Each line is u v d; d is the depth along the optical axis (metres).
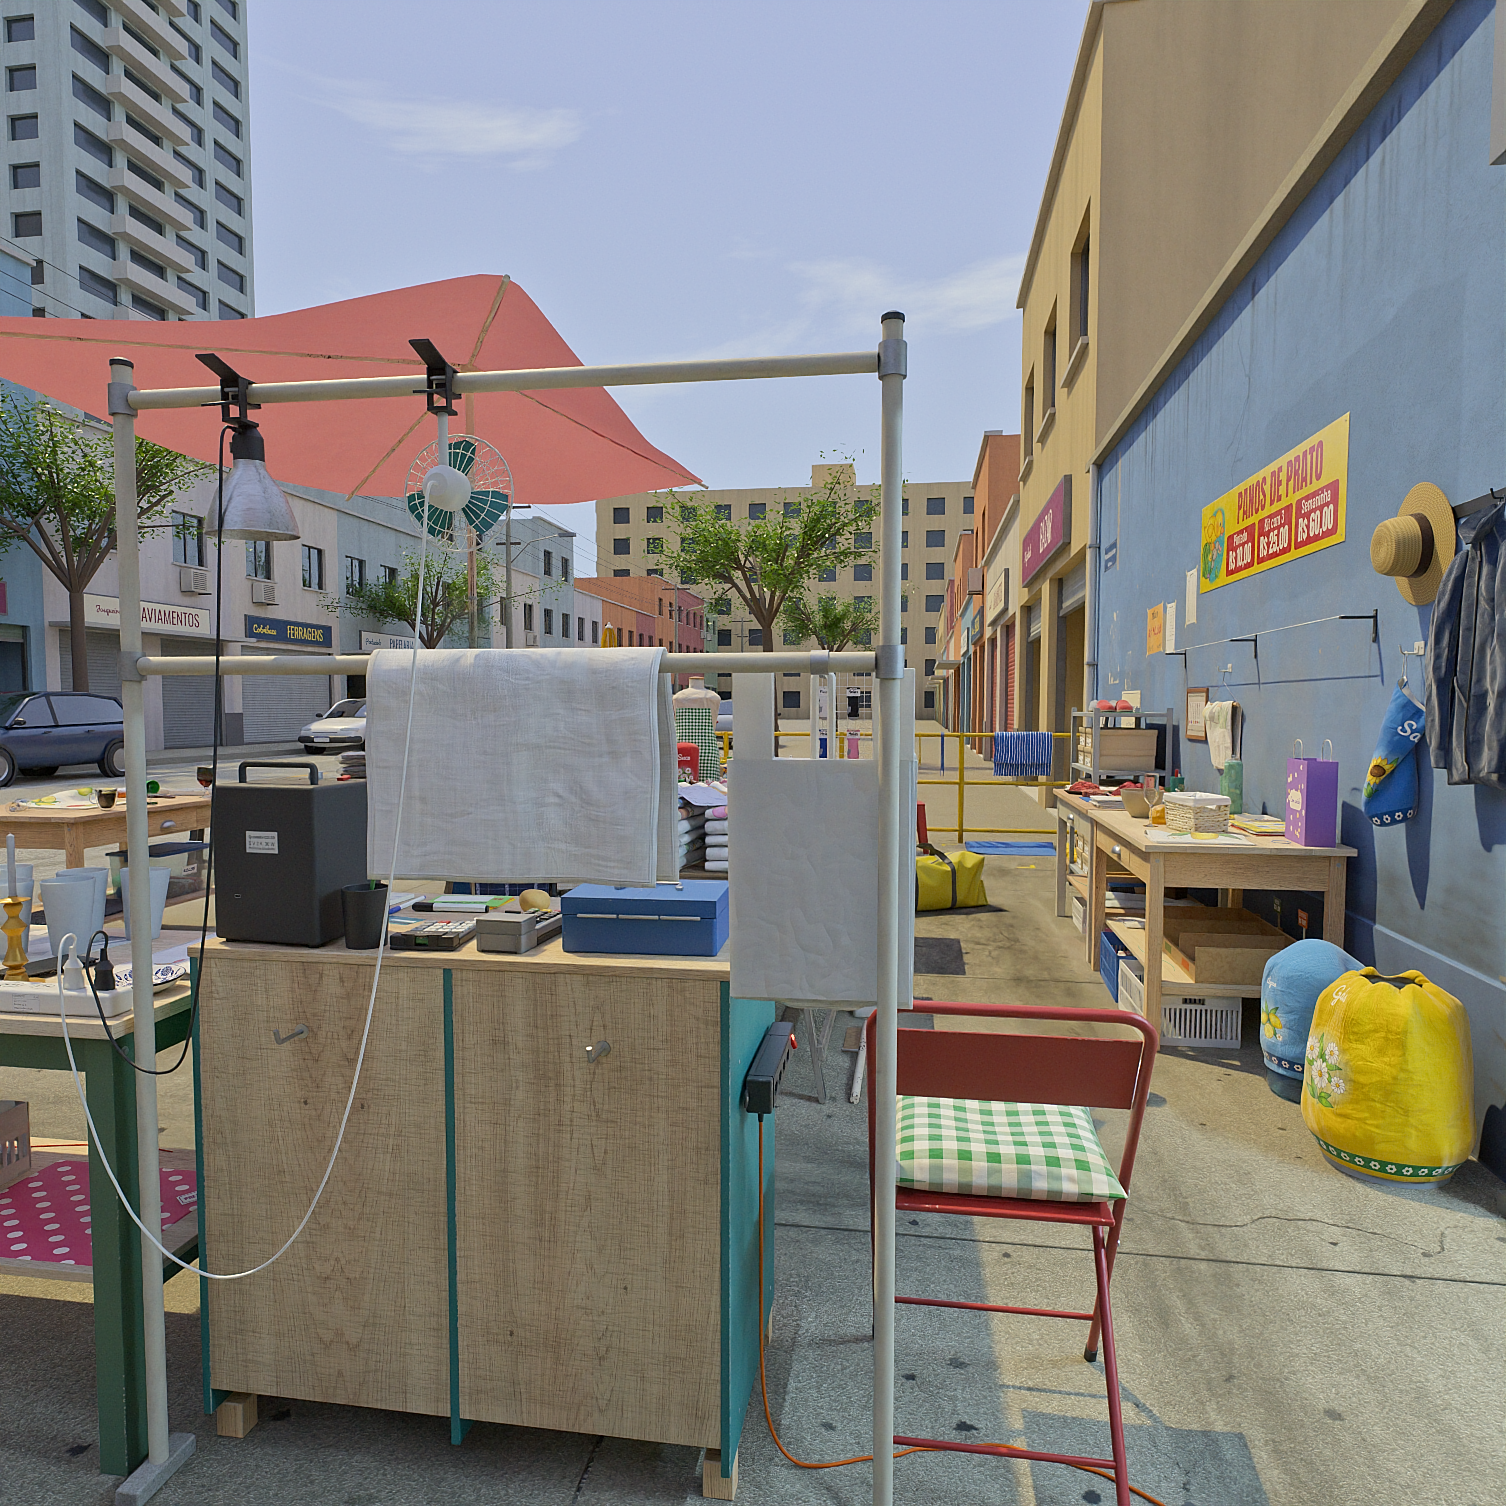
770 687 1.432
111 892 5.495
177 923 5.738
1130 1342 1.969
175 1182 1.989
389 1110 1.598
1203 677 5.466
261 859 1.628
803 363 1.350
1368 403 3.490
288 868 1.615
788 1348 1.950
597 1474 1.630
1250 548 4.705
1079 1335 1.991
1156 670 6.540
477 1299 1.592
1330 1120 2.667
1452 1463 1.655
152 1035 1.580
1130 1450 1.683
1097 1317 1.831
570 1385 1.575
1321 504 3.881
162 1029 1.709
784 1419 1.756
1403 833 3.208
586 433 3.762
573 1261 1.563
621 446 3.842
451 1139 1.583
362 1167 1.611
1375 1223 2.423
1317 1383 1.850
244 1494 1.587
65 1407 1.784
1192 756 5.667
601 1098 1.540
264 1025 1.624
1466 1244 2.329
